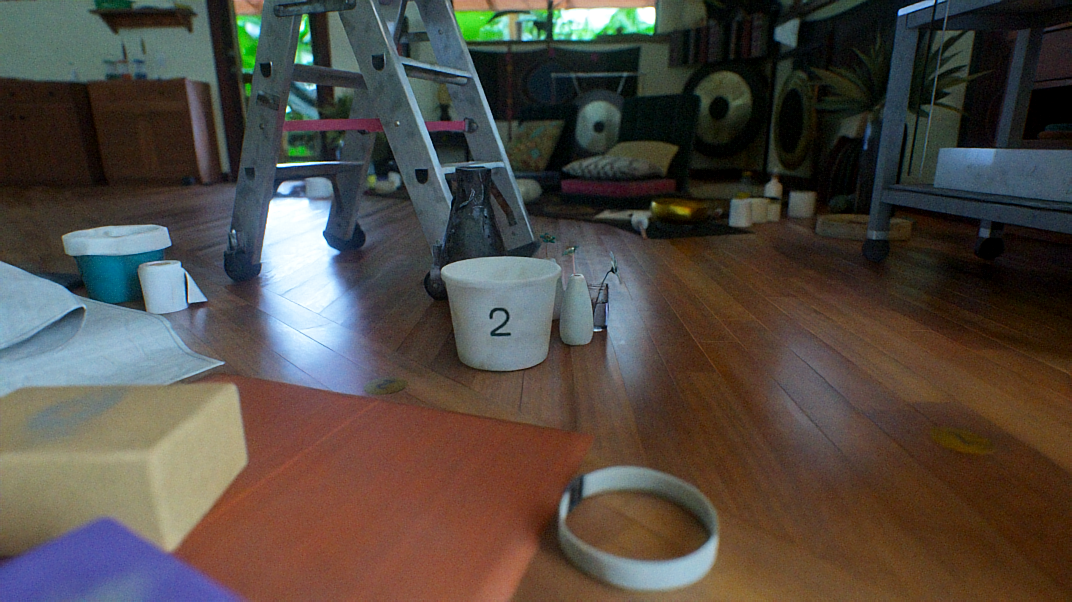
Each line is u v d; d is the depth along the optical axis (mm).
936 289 1368
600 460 654
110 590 362
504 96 5037
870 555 502
